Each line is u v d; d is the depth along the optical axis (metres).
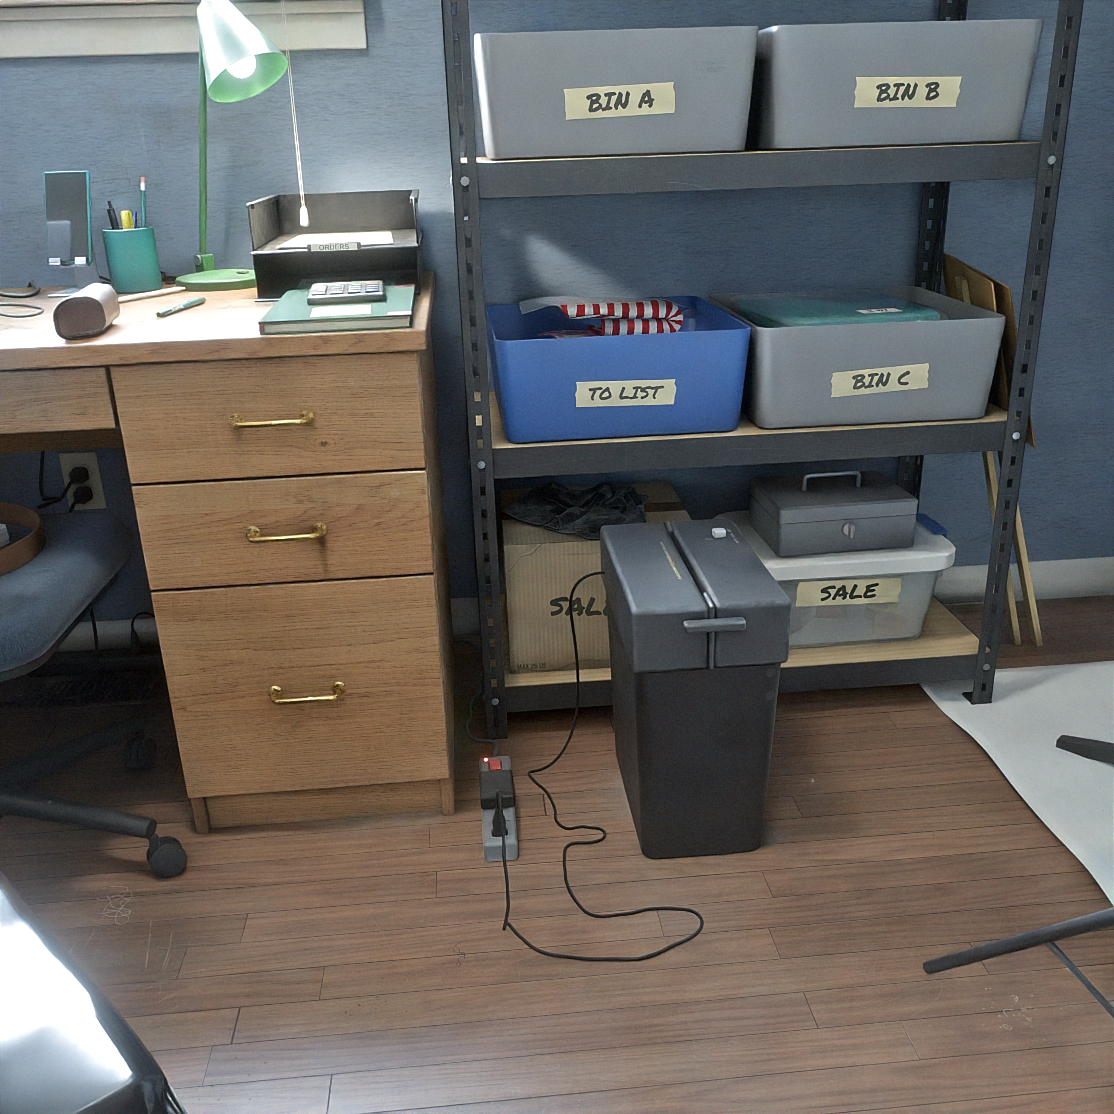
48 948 0.491
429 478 1.478
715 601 1.392
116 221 1.779
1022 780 1.668
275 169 1.895
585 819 1.631
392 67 1.853
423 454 1.424
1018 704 1.910
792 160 1.556
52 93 1.821
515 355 1.625
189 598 1.468
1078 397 2.181
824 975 1.316
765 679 1.428
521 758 1.796
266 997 1.311
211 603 1.473
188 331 1.387
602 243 1.990
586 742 1.837
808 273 2.043
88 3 1.744
